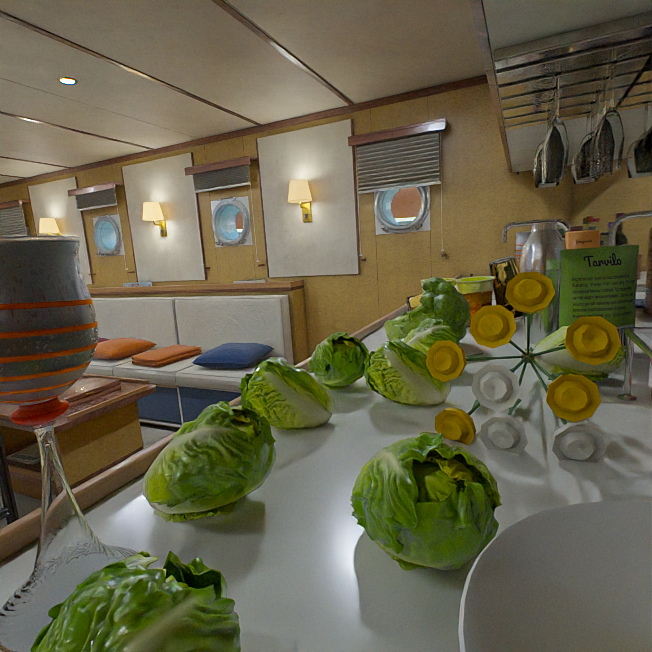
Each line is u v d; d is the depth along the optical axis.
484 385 0.407
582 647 0.186
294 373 0.499
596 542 0.203
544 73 0.893
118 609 0.159
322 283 3.020
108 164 3.681
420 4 1.622
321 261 2.978
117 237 3.761
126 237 3.761
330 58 2.027
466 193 2.505
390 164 2.578
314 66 2.103
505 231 1.708
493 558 0.182
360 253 2.856
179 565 0.204
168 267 3.599
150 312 3.388
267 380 0.481
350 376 0.617
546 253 0.794
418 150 2.489
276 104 2.600
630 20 0.726
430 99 2.493
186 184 3.355
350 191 2.793
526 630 0.177
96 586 0.167
